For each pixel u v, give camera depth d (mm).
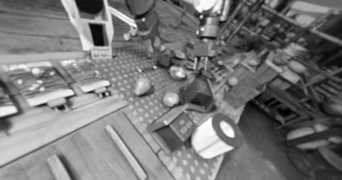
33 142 294
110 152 317
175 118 369
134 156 332
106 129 334
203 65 941
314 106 2242
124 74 539
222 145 352
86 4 586
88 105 390
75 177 268
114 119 374
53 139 308
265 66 784
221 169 1372
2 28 1437
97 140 323
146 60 677
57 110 335
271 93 2112
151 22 451
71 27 1892
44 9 1903
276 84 2062
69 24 1917
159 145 392
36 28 1615
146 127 406
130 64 599
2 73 364
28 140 294
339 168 1622
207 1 485
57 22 1833
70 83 419
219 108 661
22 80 354
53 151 281
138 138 366
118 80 503
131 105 451
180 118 377
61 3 2178
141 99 487
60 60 458
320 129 1962
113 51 611
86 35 612
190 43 1090
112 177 289
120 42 2168
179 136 336
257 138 1973
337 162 1704
